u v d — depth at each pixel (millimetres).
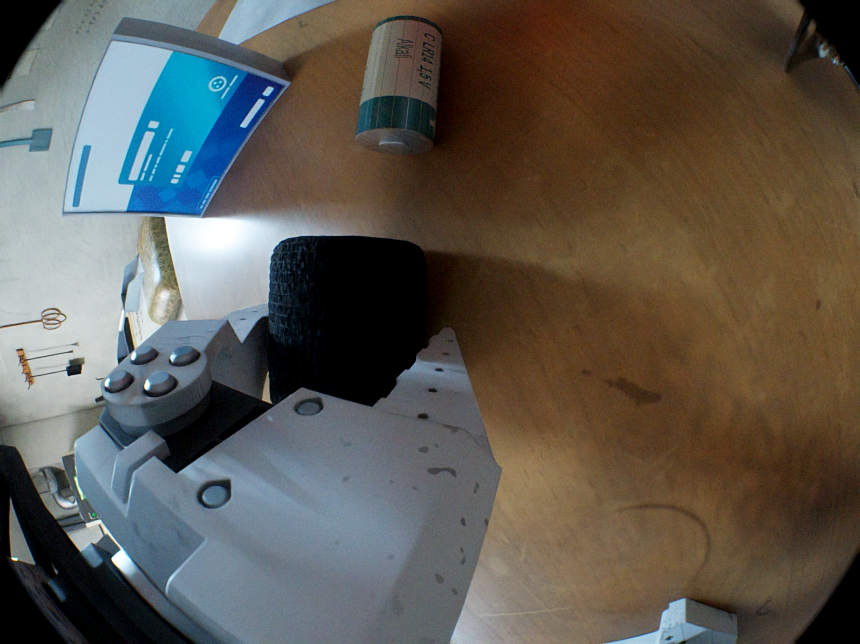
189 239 216
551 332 101
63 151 595
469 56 102
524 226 102
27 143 382
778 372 64
